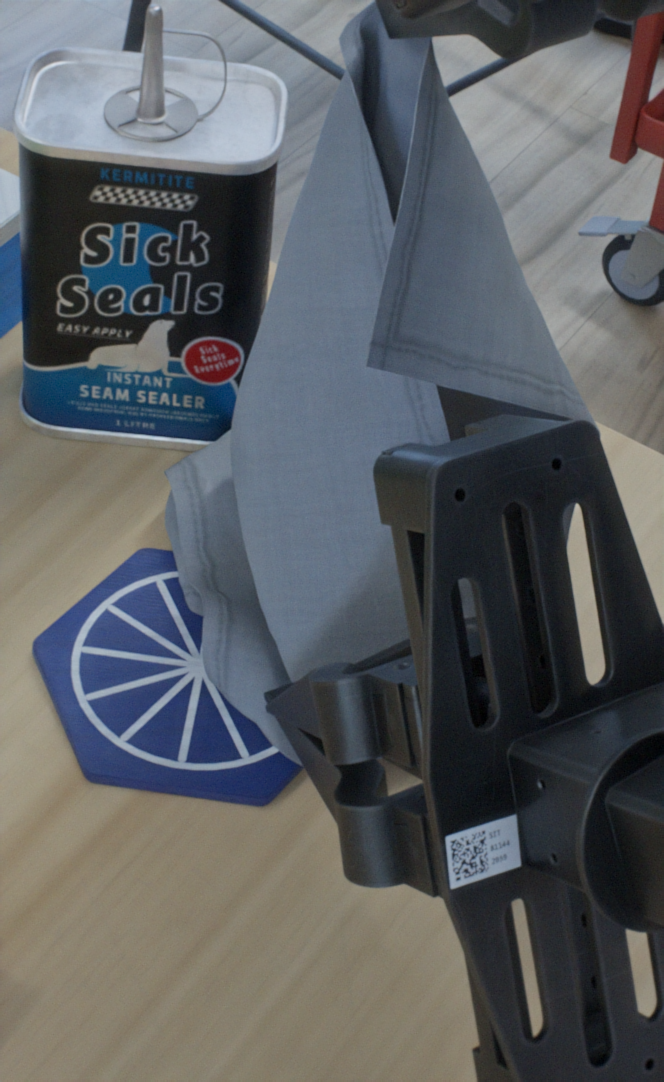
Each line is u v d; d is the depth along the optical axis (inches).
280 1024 19.86
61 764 21.79
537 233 87.23
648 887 16.01
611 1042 18.08
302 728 20.11
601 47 97.79
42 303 23.91
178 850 21.16
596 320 83.53
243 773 21.71
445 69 95.32
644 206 89.24
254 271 23.59
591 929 17.91
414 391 21.00
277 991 20.11
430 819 17.02
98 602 23.21
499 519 17.04
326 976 20.27
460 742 17.01
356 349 21.08
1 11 95.46
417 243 19.59
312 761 20.04
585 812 16.01
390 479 17.29
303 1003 20.04
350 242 20.70
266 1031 19.79
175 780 21.57
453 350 20.12
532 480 17.18
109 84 23.45
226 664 22.01
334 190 20.74
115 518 24.37
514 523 17.83
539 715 17.48
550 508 17.29
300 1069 19.54
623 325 83.46
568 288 84.82
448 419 22.14
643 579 17.85
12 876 20.76
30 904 20.55
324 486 21.72
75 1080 19.25
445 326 20.02
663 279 82.59
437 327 19.94
